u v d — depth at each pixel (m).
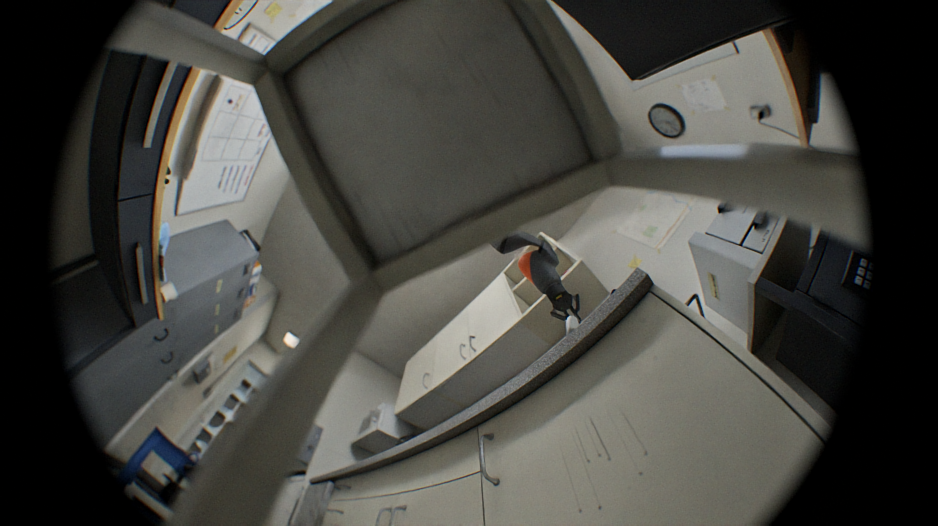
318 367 0.128
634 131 1.531
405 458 0.639
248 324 1.719
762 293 0.206
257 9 0.418
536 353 1.249
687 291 0.717
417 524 0.354
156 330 0.519
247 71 0.148
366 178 0.254
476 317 1.579
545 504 0.246
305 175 0.219
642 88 1.071
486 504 0.316
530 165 0.251
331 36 0.185
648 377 0.291
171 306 0.614
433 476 0.482
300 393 0.104
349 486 0.686
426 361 1.717
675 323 0.307
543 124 0.235
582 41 1.105
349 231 0.253
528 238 0.879
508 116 0.232
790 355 0.160
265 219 1.807
